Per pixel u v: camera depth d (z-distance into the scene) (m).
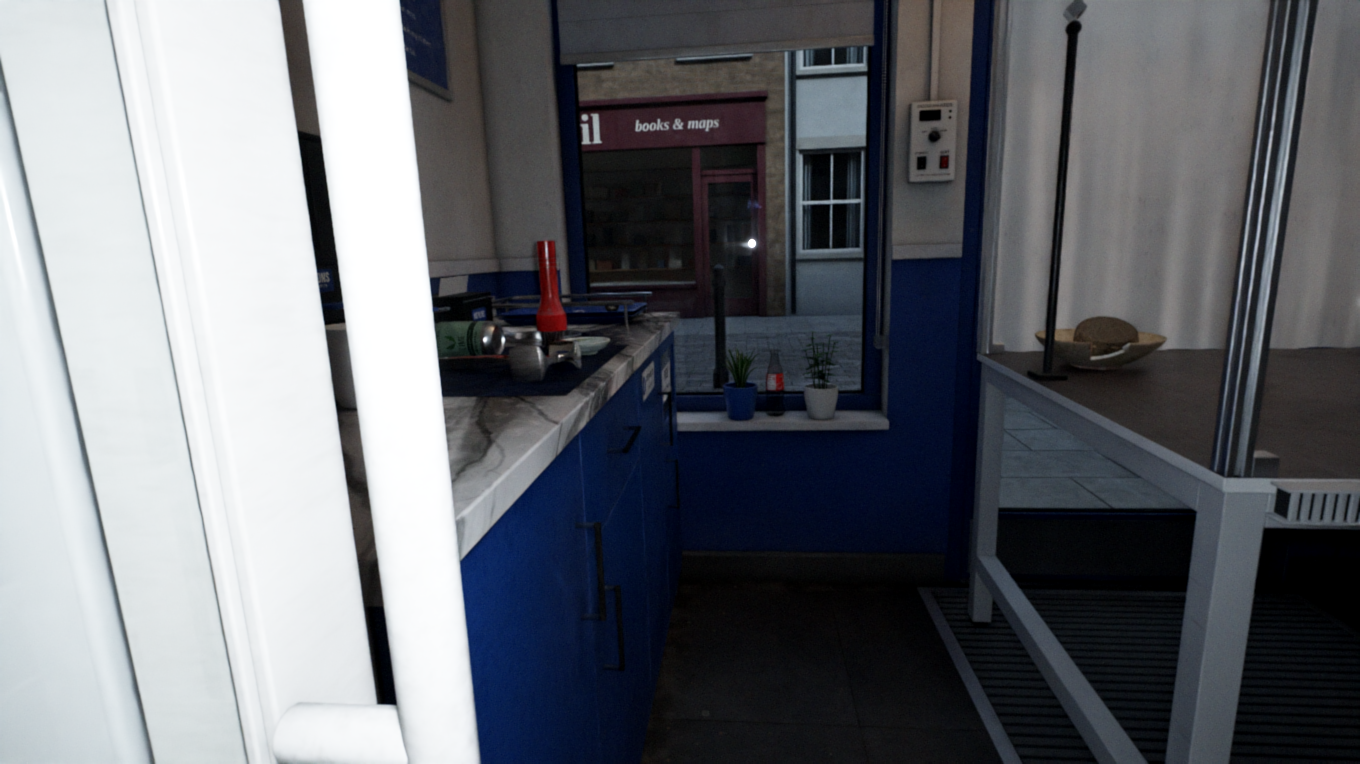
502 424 0.702
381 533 0.181
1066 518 2.035
